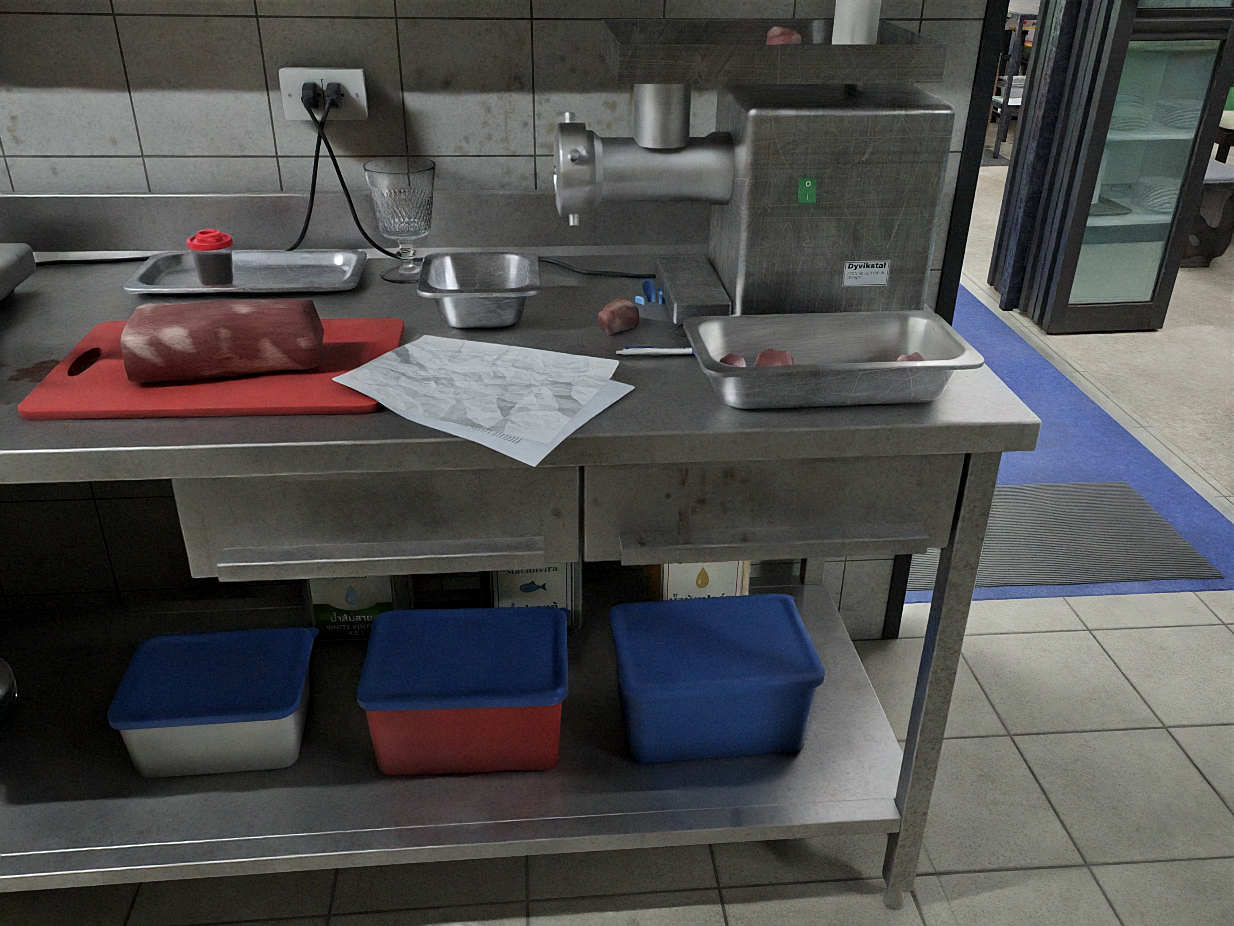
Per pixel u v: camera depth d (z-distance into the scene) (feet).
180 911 5.414
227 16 5.197
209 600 6.600
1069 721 6.721
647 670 5.286
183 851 4.914
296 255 5.528
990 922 5.419
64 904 5.448
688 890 5.560
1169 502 9.112
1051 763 6.398
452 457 3.900
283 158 5.531
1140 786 6.250
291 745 5.317
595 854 5.750
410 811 5.132
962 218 6.006
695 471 4.128
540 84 5.472
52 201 5.431
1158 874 5.701
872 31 4.665
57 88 5.283
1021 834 5.919
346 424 3.953
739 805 5.192
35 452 3.745
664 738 5.334
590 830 5.044
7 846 4.934
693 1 5.352
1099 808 6.096
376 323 4.741
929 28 5.519
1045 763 6.397
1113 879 5.666
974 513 4.333
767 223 4.485
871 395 4.088
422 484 4.046
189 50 5.253
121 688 5.261
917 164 4.425
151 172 5.507
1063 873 5.694
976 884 5.621
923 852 5.797
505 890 5.540
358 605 6.044
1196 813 6.078
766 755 5.490
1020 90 20.307
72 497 6.340
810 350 4.439
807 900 5.514
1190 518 8.886
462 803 5.180
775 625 5.621
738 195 4.514
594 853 5.756
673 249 5.821
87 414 3.945
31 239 5.511
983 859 5.764
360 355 4.422
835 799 5.236
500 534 4.184
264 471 3.858
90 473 3.800
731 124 4.613
